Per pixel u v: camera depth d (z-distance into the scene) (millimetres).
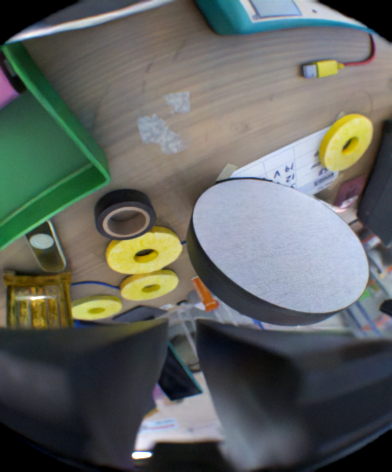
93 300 288
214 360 62
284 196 201
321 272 140
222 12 65
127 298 307
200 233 145
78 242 202
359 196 343
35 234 161
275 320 128
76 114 112
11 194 131
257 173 211
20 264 193
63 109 94
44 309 186
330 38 103
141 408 50
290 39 104
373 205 316
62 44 71
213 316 2790
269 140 182
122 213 194
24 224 131
